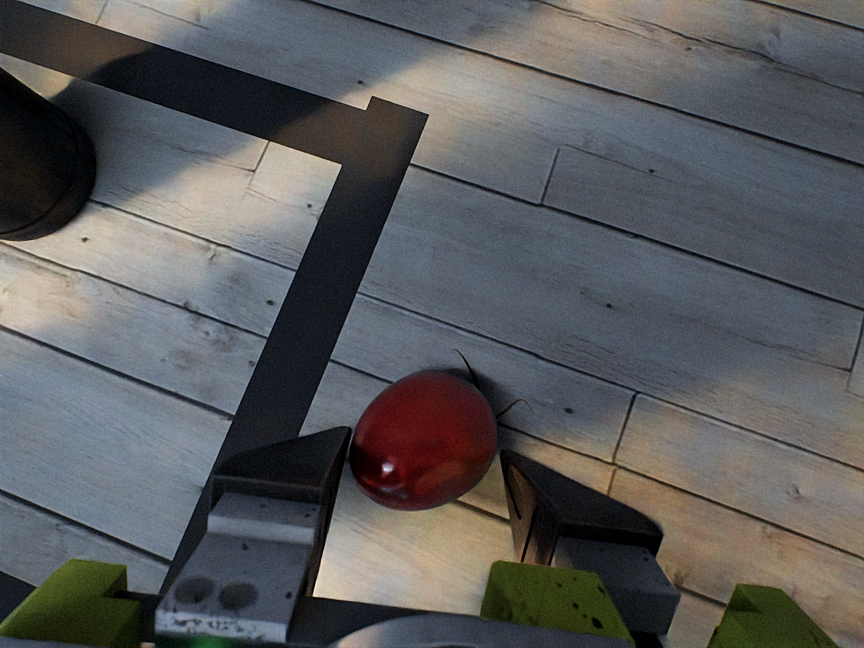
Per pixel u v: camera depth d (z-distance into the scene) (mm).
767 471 191
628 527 106
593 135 215
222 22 231
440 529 192
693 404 196
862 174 208
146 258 215
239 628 75
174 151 222
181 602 76
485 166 215
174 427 203
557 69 221
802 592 184
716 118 214
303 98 223
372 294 208
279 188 217
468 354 203
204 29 231
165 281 213
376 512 194
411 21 228
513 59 223
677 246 206
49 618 80
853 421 193
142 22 233
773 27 220
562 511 108
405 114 220
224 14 232
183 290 212
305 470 108
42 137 190
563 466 194
